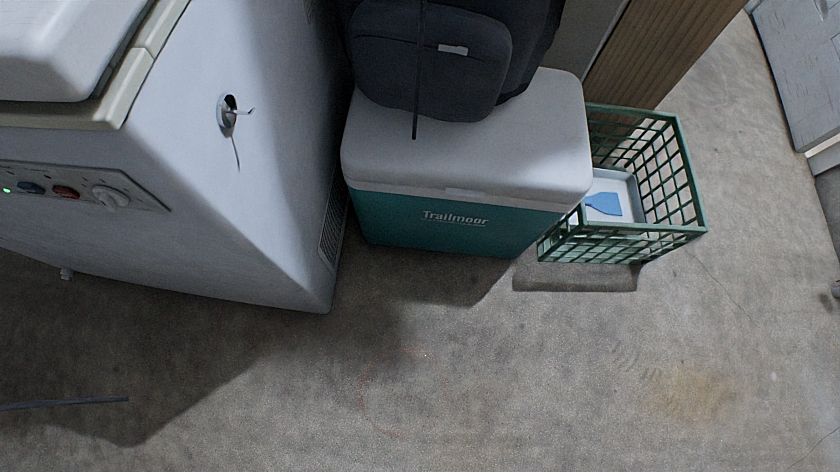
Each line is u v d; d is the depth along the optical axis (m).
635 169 1.070
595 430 0.860
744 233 1.068
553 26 0.487
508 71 0.536
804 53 1.187
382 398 0.880
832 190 1.085
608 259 0.976
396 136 0.640
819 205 1.122
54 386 0.834
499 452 0.841
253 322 0.932
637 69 0.880
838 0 1.093
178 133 0.258
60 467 0.764
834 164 1.086
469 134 0.646
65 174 0.256
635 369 0.915
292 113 0.499
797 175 1.164
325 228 0.769
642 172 1.130
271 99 0.422
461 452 0.840
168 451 0.804
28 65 0.139
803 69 1.185
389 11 0.437
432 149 0.633
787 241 1.064
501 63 0.460
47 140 0.213
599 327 0.954
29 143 0.219
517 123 0.659
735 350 0.933
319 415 0.860
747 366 0.916
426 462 0.830
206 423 0.837
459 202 0.706
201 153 0.294
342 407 0.869
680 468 0.820
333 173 0.786
